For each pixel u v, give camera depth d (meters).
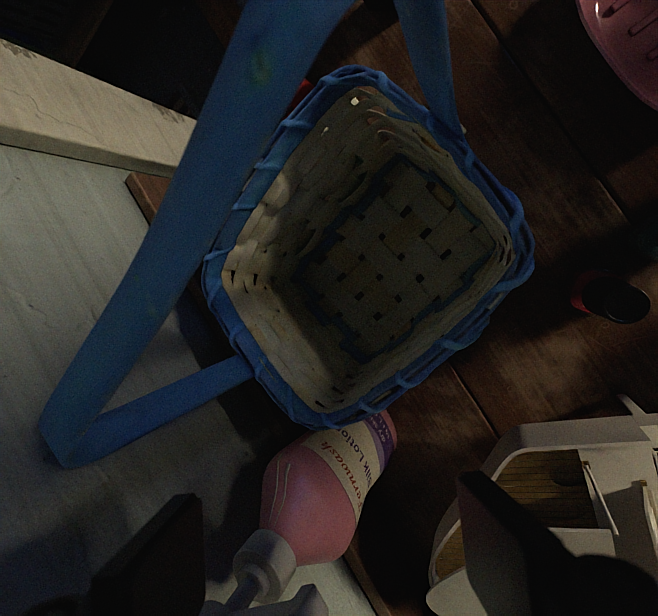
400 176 0.284
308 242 0.291
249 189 0.222
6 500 0.166
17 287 0.217
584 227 0.245
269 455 0.300
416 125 0.190
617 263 0.241
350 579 0.298
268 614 0.134
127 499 0.203
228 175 0.083
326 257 0.327
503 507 0.081
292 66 0.069
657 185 0.226
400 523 0.341
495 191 0.157
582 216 0.244
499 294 0.160
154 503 0.213
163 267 0.099
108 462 0.206
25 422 0.186
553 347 0.264
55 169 0.283
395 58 0.276
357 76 0.174
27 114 0.265
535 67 0.241
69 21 1.396
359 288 0.316
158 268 0.100
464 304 0.212
